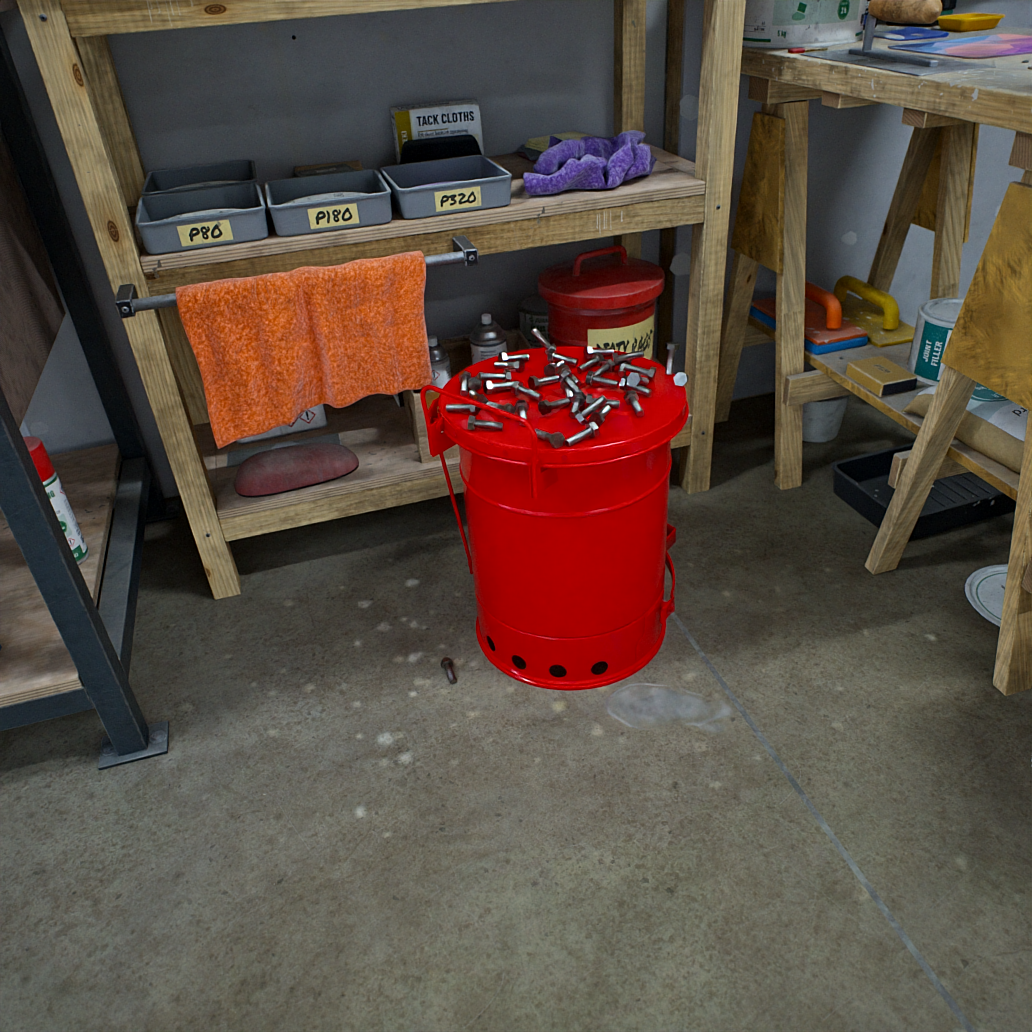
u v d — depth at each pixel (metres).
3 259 1.163
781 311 1.524
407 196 1.229
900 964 0.896
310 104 1.468
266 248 1.202
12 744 1.222
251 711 1.249
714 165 1.330
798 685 1.231
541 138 1.542
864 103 1.228
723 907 0.959
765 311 1.706
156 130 1.421
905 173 1.614
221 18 1.050
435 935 0.951
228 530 1.415
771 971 0.897
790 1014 0.861
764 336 1.807
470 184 1.247
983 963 0.892
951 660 1.255
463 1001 0.890
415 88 1.503
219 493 1.433
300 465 1.427
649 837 1.038
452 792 1.110
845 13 1.333
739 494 1.652
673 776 1.111
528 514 1.090
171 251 1.177
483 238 1.287
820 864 0.996
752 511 1.602
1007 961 0.892
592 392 1.140
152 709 1.264
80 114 1.055
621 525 1.112
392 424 1.605
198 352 1.168
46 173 1.340
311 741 1.195
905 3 1.106
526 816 1.073
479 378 1.150
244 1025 0.882
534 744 1.168
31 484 0.953
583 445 1.016
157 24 1.034
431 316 1.728
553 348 1.240
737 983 0.889
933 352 1.427
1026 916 0.931
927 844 1.009
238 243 1.202
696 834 1.038
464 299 1.730
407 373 1.282
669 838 1.036
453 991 0.899
